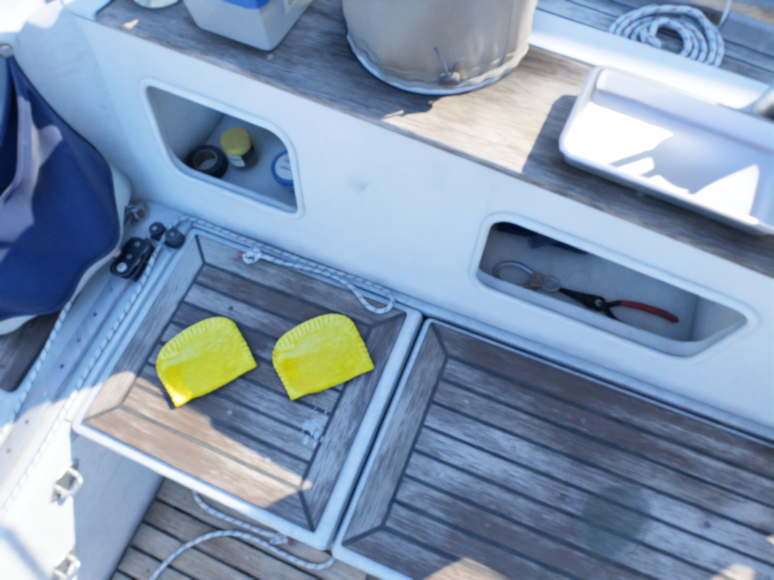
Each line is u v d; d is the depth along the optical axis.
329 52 0.632
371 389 0.832
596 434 0.792
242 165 0.922
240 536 1.150
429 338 0.861
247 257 0.916
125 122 0.832
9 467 0.791
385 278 0.876
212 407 0.829
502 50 0.574
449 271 0.779
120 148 0.887
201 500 1.182
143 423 0.824
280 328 0.877
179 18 0.666
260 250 0.948
